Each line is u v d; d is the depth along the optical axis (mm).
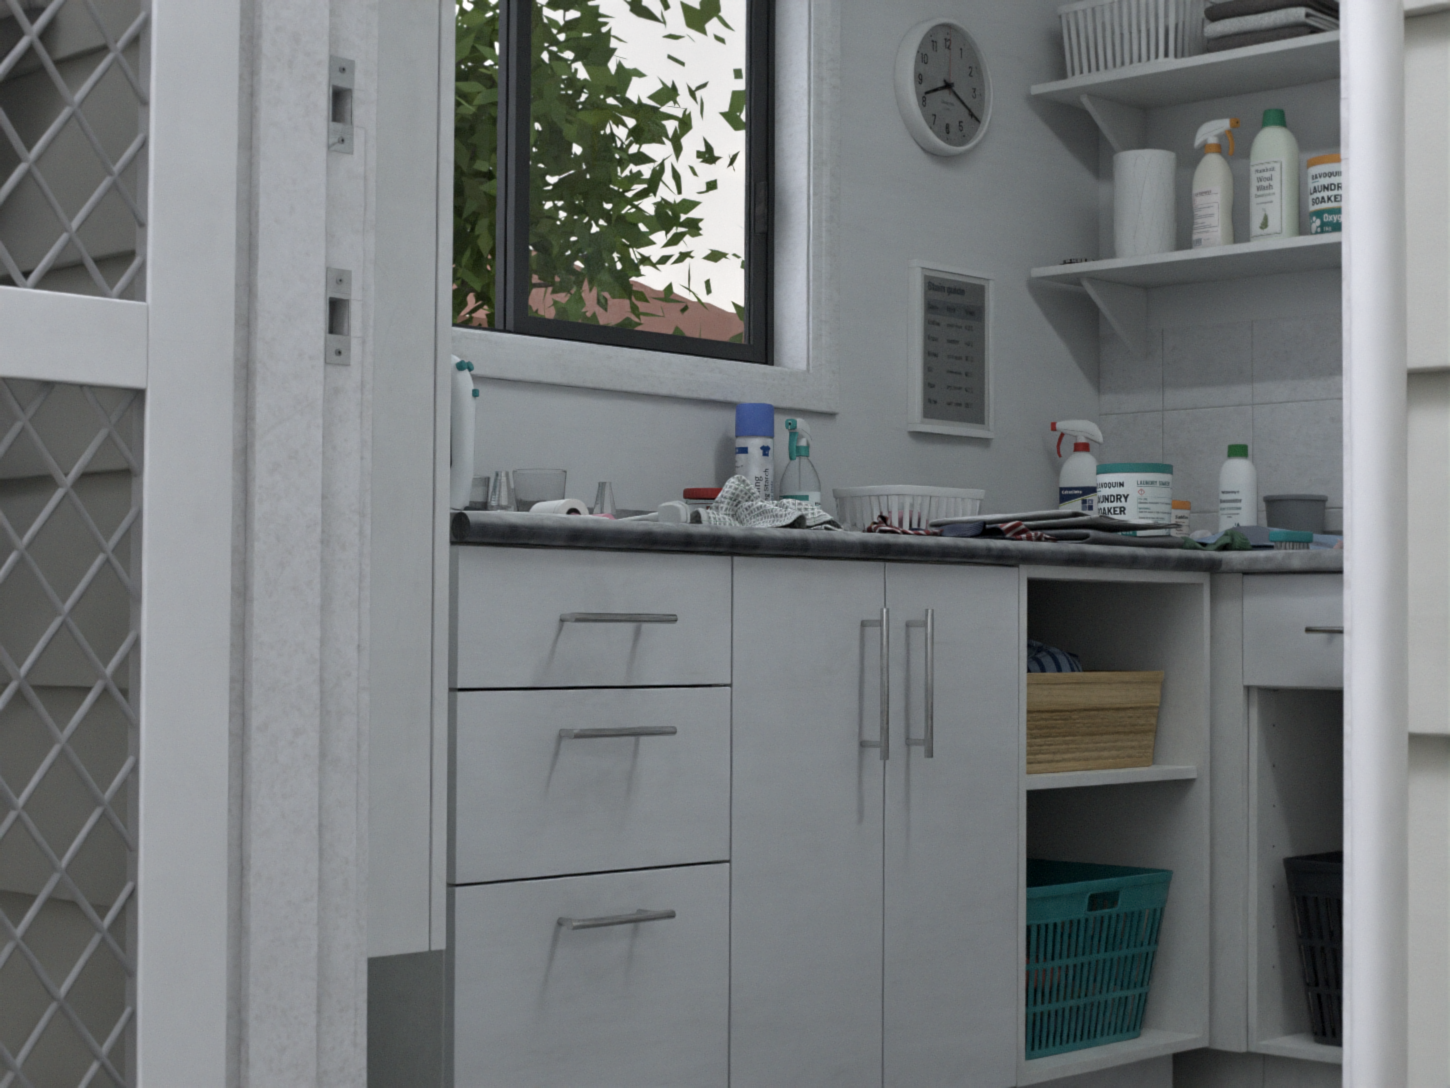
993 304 4555
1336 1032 3796
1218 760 3885
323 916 1811
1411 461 1112
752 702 3103
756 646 3110
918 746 3339
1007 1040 3471
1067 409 4754
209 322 1719
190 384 1707
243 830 1758
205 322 1717
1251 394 4588
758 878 3104
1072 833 4019
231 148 1735
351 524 1837
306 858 1786
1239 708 3861
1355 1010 959
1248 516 4306
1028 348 4667
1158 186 4552
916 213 4431
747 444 3970
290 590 1781
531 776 2831
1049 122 4731
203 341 1715
